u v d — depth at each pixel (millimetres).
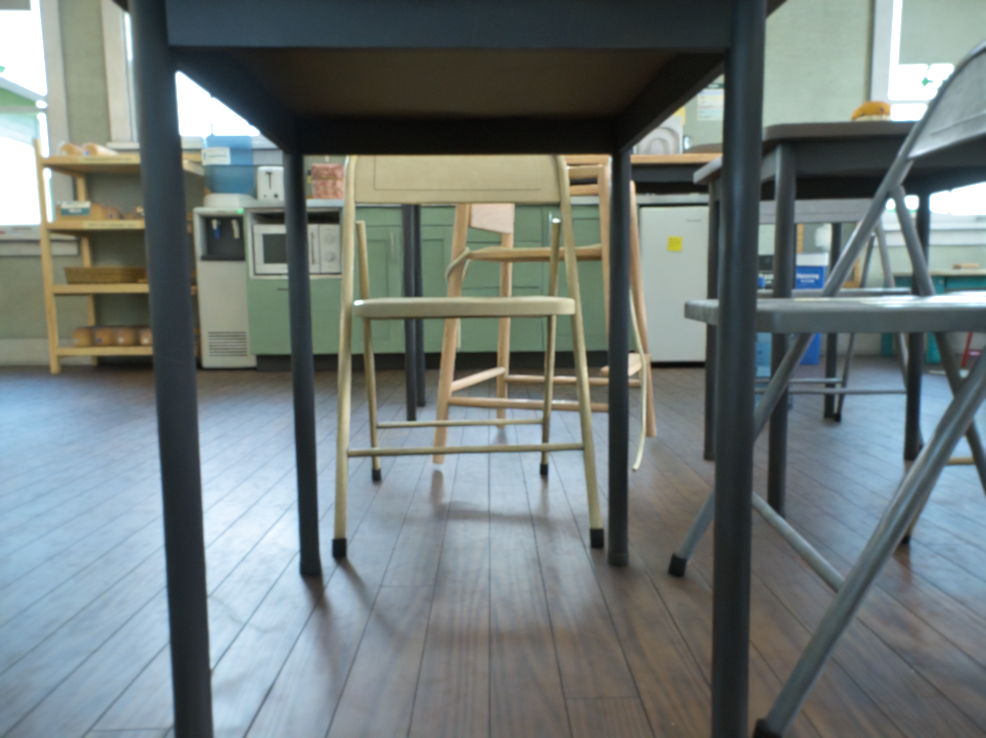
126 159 3913
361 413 2644
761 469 1788
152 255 619
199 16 607
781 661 886
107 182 4383
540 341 3922
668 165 2362
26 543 1336
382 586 1117
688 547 1137
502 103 1010
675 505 1505
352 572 1173
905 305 708
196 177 4383
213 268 4044
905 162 1056
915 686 832
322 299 3889
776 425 1368
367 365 1600
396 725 766
